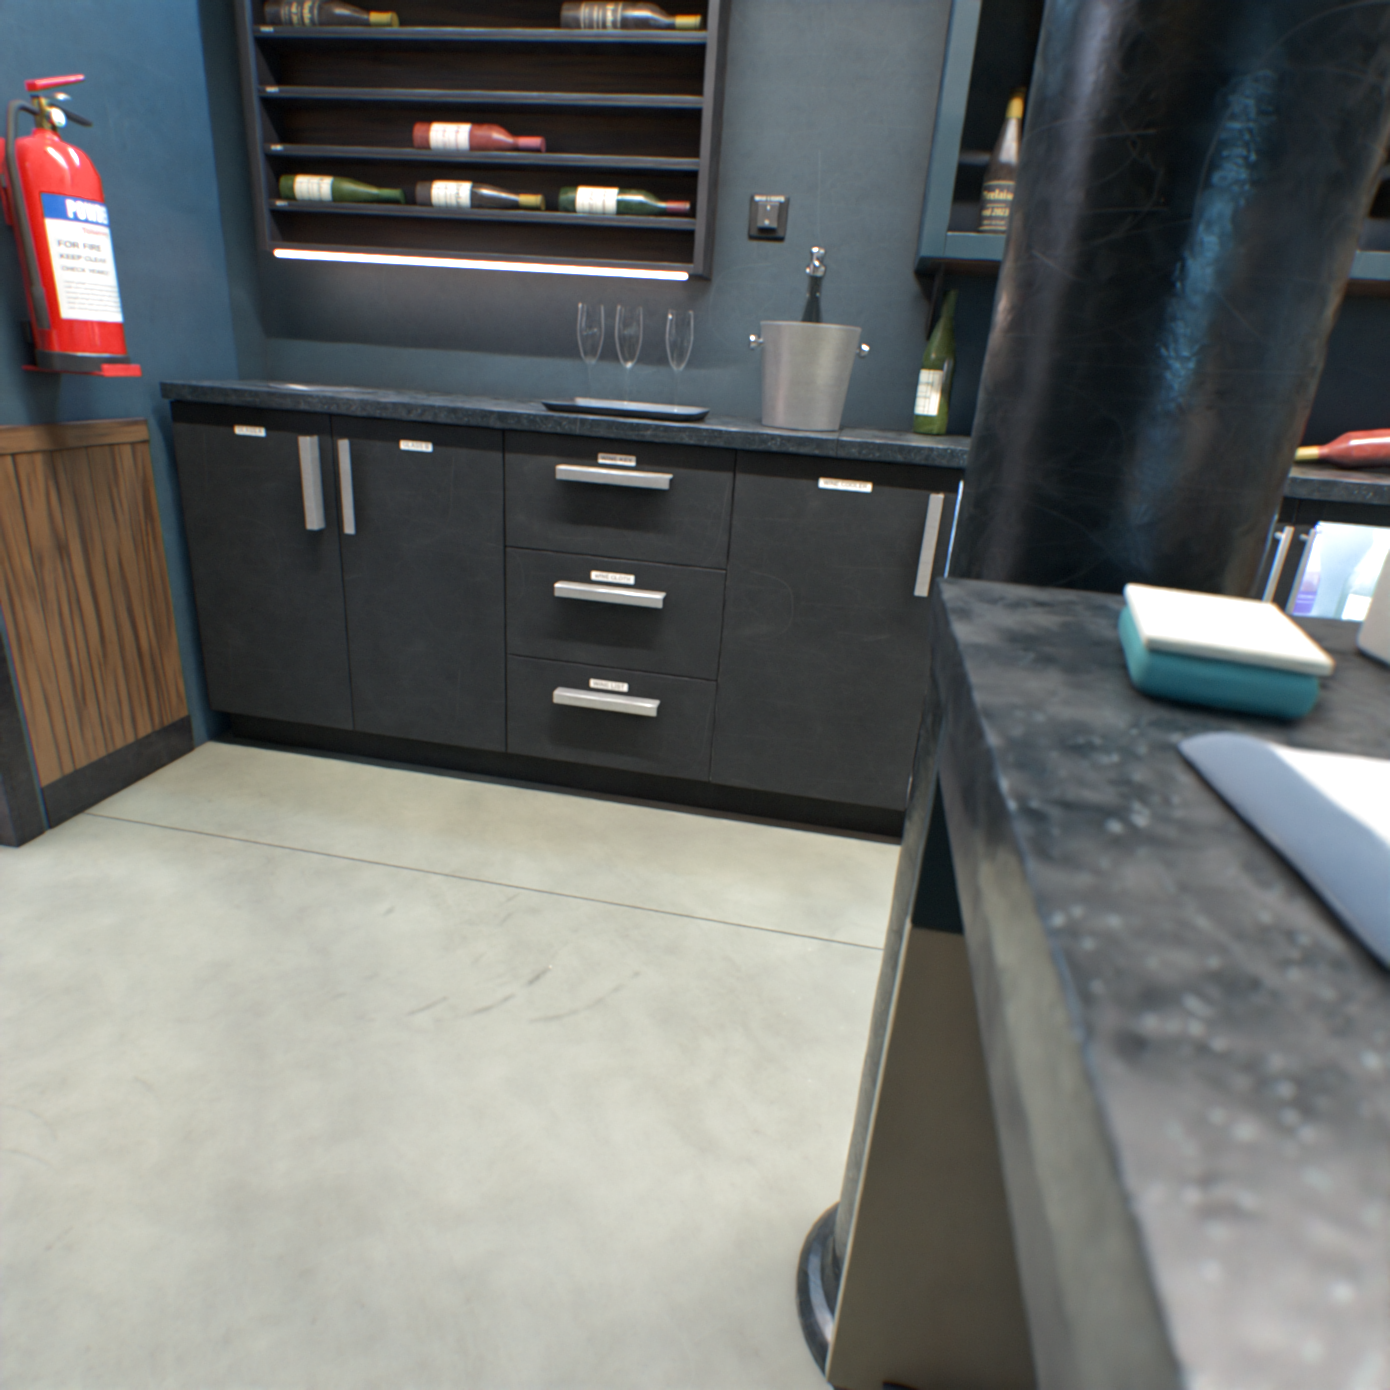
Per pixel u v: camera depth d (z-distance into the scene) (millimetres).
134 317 1919
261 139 2058
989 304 1993
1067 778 294
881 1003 869
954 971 655
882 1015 866
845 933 1718
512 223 2059
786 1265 1075
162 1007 1410
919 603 1822
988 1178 713
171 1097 1247
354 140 2113
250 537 2066
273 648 2157
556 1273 1047
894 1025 681
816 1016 1492
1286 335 560
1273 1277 131
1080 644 449
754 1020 1473
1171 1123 158
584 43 1881
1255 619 405
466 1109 1262
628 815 2101
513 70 1998
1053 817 267
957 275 1986
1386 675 433
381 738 2269
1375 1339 124
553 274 2149
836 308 2056
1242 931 216
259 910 1662
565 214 1990
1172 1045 177
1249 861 249
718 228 2046
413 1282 1025
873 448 1718
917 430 1987
